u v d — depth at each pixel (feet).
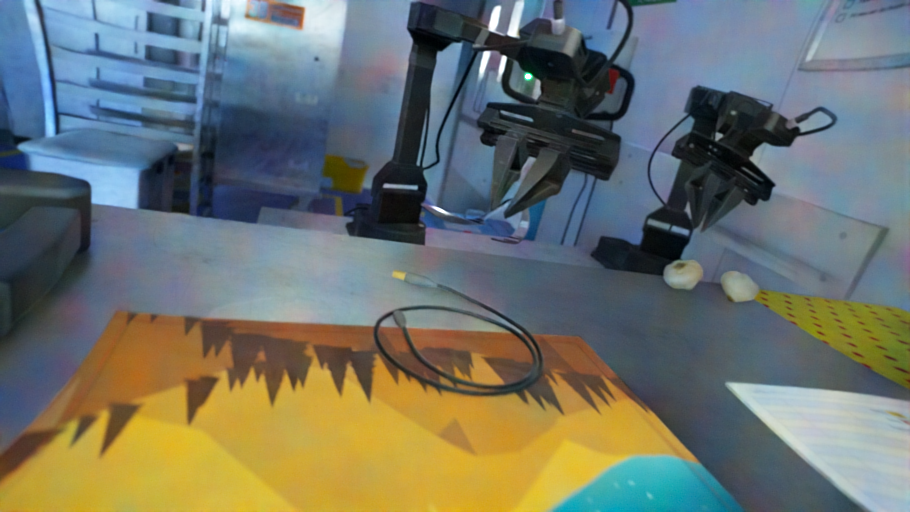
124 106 10.464
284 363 1.020
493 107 1.738
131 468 0.692
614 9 6.465
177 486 0.683
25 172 1.151
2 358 0.861
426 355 1.170
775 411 1.275
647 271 3.502
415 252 1.840
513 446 0.938
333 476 0.774
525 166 8.719
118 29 5.966
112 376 0.857
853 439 1.230
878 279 3.103
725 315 1.953
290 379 0.976
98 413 0.771
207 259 1.404
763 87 4.131
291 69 9.199
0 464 0.679
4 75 9.853
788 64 3.909
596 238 6.314
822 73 3.623
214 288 1.259
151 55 10.571
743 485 0.975
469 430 0.953
